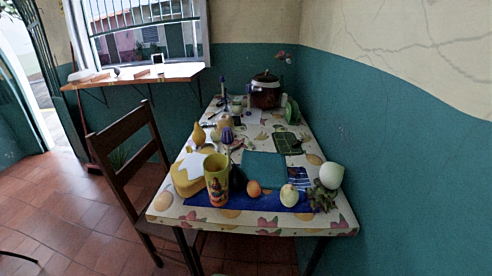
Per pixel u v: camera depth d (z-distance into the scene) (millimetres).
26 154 1934
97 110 1624
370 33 387
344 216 439
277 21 1121
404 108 286
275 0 1061
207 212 468
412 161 263
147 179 1646
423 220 222
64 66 1411
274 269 988
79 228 1150
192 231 735
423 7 205
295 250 1077
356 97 471
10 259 856
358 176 452
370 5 373
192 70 1159
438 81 196
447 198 177
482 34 137
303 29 1037
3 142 1669
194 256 744
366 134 421
